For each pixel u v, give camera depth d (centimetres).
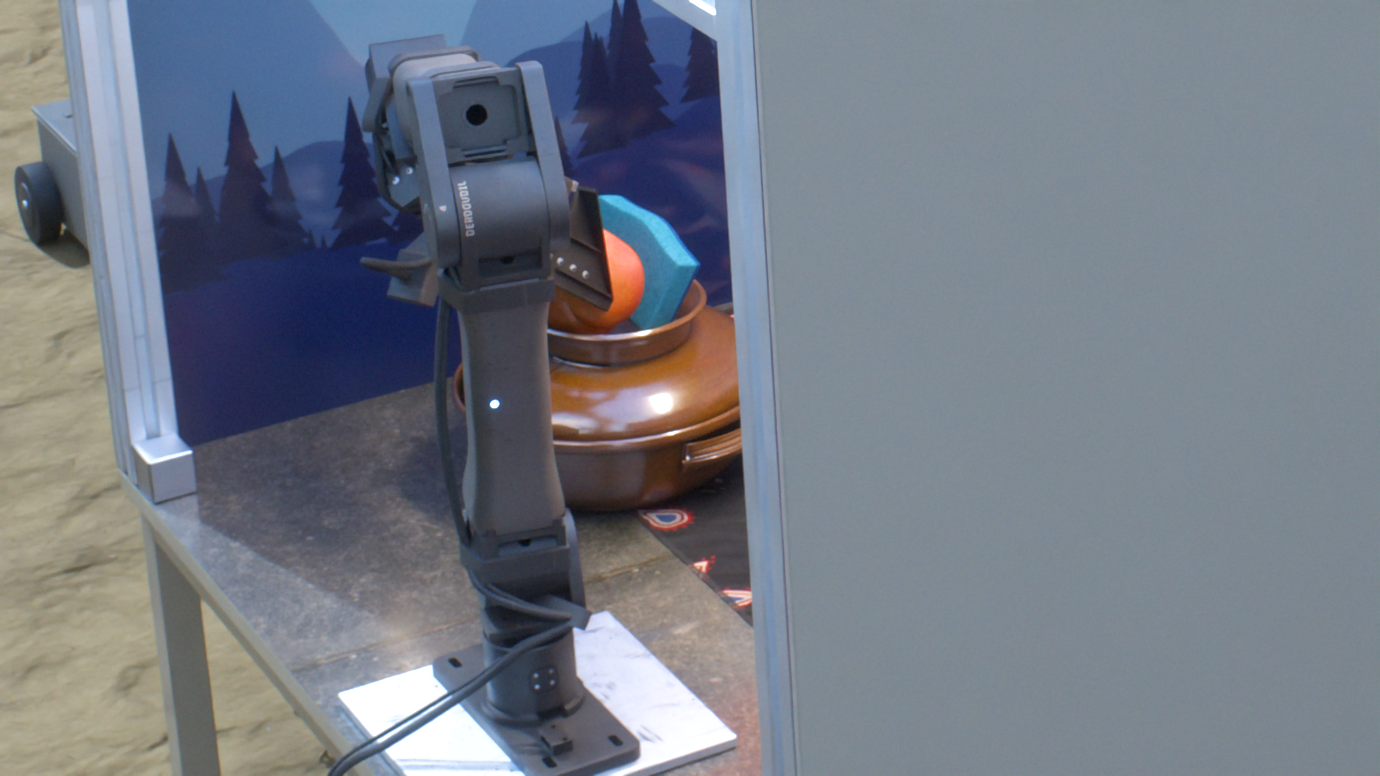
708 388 273.9
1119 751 189.7
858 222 172.0
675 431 270.8
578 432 270.4
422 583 267.1
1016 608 183.4
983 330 177.6
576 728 243.4
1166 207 181.3
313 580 268.1
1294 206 185.6
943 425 177.9
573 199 268.4
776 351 171.7
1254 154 183.3
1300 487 191.1
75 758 409.7
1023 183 176.3
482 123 236.1
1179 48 179.0
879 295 173.8
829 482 175.3
